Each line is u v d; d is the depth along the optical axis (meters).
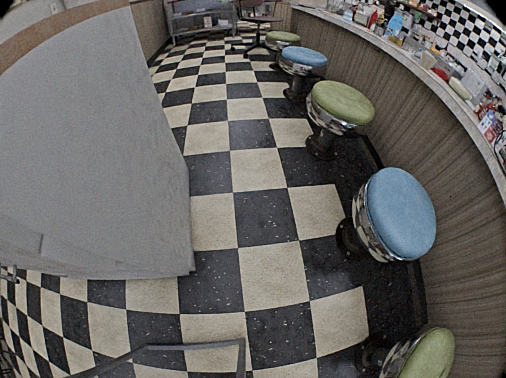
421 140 0.650
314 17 1.245
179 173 0.805
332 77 1.363
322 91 0.758
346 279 0.766
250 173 1.028
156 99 0.549
